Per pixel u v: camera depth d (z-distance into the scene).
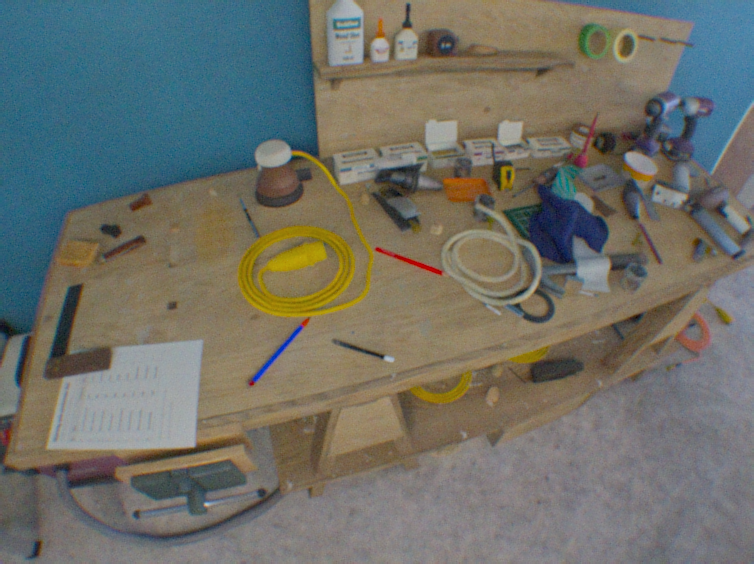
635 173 1.101
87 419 0.623
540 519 1.276
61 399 0.642
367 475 1.393
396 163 1.057
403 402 1.314
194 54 0.886
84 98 0.854
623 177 1.152
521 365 1.407
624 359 1.309
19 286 1.169
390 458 1.192
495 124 1.226
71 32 0.732
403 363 0.729
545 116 1.252
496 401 1.317
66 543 1.129
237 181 1.074
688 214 1.052
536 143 1.186
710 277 0.888
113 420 0.627
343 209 1.001
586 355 1.432
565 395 1.327
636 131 1.314
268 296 0.813
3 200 0.944
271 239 0.921
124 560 1.120
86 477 1.195
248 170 1.108
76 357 0.686
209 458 0.602
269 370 0.712
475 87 1.108
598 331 1.503
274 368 0.715
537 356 1.424
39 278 1.181
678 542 1.169
